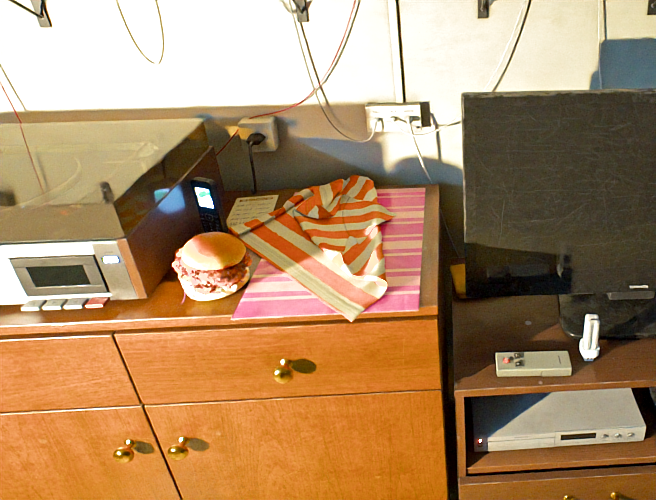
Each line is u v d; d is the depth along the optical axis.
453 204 1.332
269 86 1.170
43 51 1.109
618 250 1.075
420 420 0.993
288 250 1.018
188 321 0.864
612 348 1.063
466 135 0.949
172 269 0.974
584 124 0.948
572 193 1.011
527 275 1.094
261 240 1.051
